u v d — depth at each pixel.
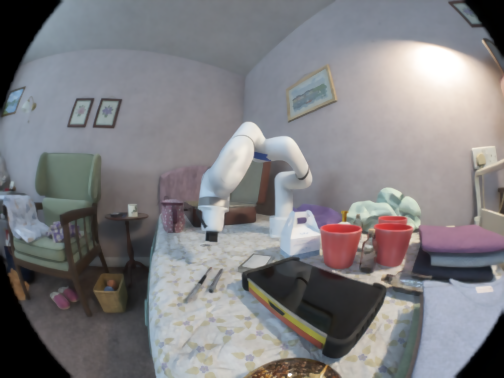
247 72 1.854
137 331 0.396
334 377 0.051
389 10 0.365
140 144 1.197
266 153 0.513
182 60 1.407
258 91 1.629
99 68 0.783
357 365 0.067
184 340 0.113
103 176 0.964
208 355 0.098
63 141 0.640
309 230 0.426
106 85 0.893
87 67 0.668
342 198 0.832
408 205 0.467
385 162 0.628
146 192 1.228
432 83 0.353
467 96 0.202
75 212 0.446
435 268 0.152
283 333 0.141
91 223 0.656
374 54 0.581
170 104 1.369
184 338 0.116
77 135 0.754
